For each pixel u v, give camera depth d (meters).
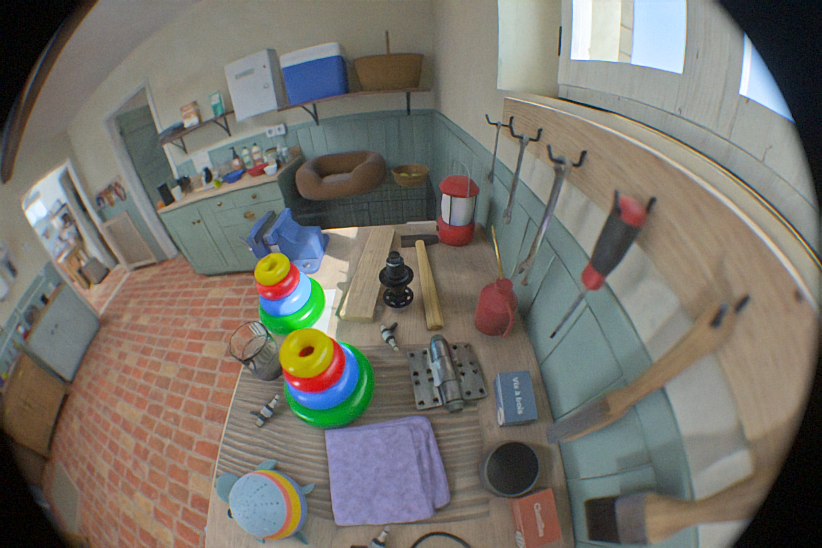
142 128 1.500
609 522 0.099
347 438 0.321
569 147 0.248
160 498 0.620
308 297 0.481
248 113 1.282
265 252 0.621
